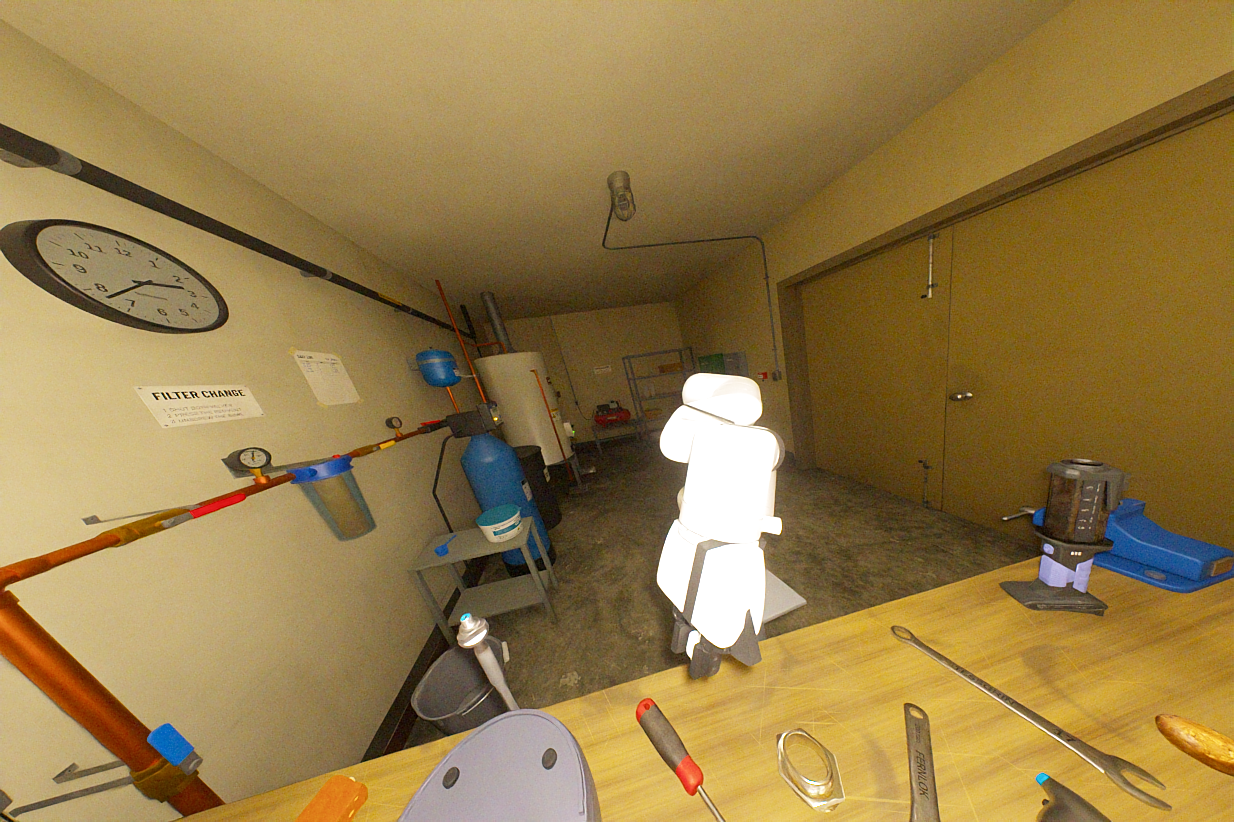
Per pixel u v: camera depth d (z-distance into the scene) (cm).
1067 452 121.7
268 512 78.8
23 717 41.5
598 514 236.4
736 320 293.5
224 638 63.5
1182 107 77.2
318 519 91.6
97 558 51.2
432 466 164.0
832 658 44.0
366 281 155.8
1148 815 26.8
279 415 89.5
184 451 66.2
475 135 102.2
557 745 32.3
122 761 40.7
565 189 138.4
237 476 74.3
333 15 66.0
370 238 154.5
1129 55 82.0
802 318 228.1
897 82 106.4
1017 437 134.5
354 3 64.6
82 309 57.8
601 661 115.0
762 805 30.8
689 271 293.7
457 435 153.4
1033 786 29.4
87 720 38.6
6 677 41.2
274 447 85.3
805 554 156.7
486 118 96.4
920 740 33.4
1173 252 89.9
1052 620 44.7
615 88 92.8
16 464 46.6
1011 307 124.6
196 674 58.1
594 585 157.2
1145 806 27.3
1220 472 92.9
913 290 155.7
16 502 45.7
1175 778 28.6
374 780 37.7
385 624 103.7
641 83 92.5
